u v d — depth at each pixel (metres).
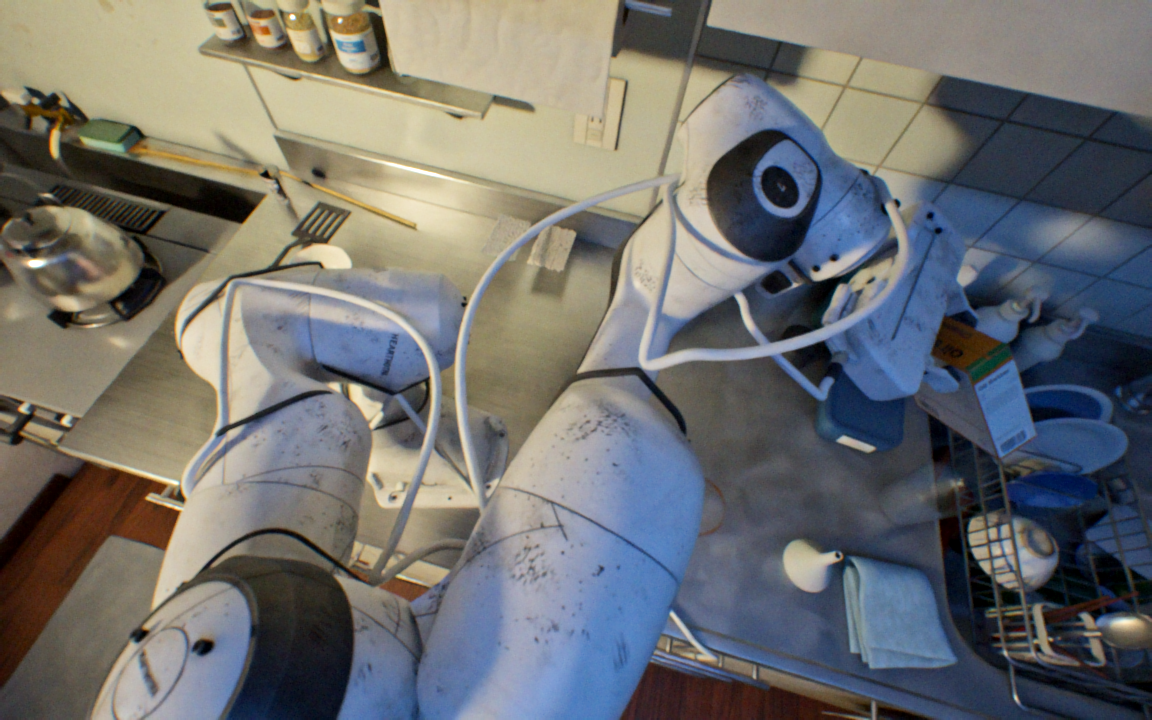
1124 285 0.798
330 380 0.472
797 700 1.364
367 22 0.731
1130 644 0.615
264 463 0.332
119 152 1.095
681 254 0.385
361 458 0.388
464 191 0.983
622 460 0.247
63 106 1.117
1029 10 0.282
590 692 0.211
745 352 0.298
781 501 0.772
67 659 1.306
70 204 1.050
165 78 0.969
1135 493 0.751
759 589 0.708
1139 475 0.973
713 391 0.860
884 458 0.818
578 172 0.897
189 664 0.185
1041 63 0.301
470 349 0.871
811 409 0.855
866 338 0.398
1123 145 0.638
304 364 0.445
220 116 1.015
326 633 0.208
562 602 0.216
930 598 0.697
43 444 1.109
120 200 1.064
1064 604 0.825
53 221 0.826
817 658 0.670
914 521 0.770
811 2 0.305
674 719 1.326
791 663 0.663
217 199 1.127
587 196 0.937
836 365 0.397
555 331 0.901
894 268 0.433
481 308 0.915
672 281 0.408
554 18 0.451
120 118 1.101
